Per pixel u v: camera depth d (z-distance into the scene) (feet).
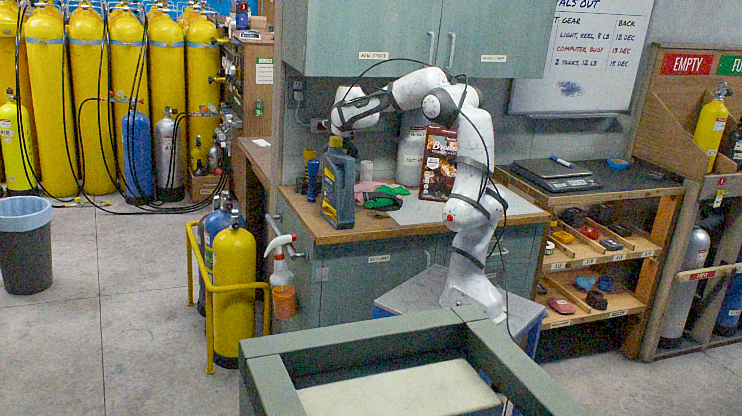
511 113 9.334
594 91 9.806
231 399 8.807
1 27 13.812
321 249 7.180
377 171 8.879
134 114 13.784
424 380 2.565
